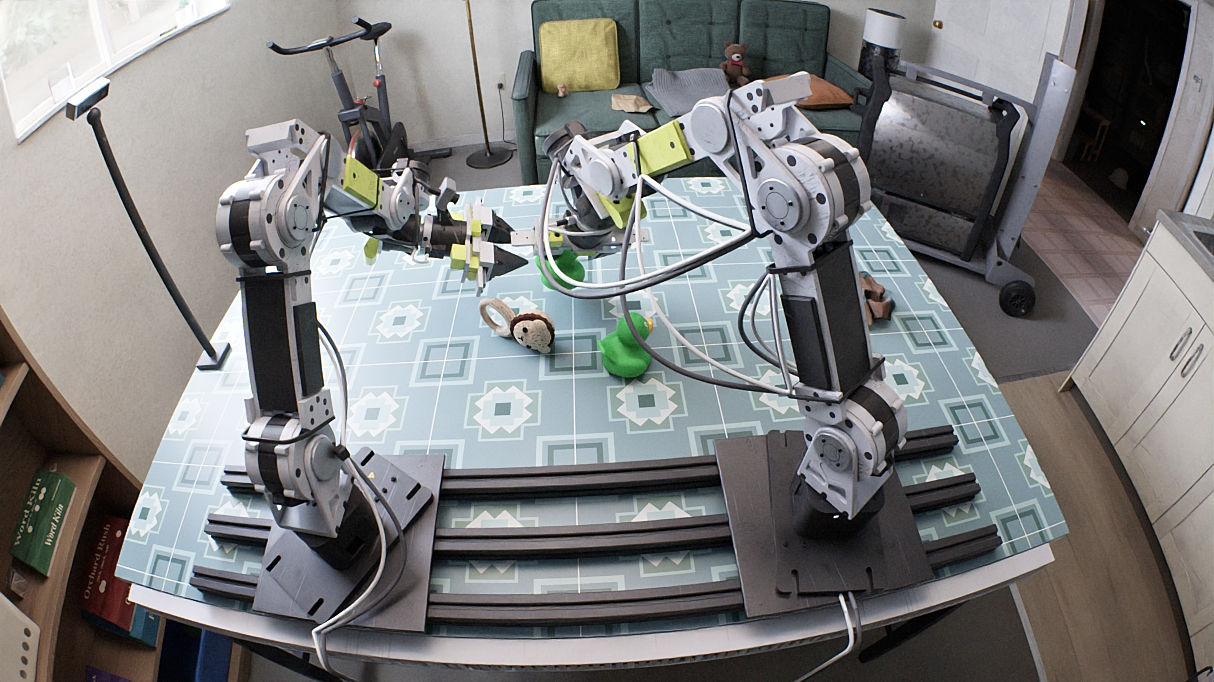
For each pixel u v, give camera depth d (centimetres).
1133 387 124.0
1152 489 110.4
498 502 62.9
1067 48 167.8
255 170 42.7
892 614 50.2
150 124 111.3
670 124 43.9
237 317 89.2
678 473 61.9
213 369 79.3
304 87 216.6
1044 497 57.4
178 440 67.9
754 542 54.5
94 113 44.4
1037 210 269.3
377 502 57.4
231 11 143.4
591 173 57.0
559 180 62.8
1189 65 156.0
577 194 70.3
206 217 147.9
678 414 71.8
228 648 100.1
